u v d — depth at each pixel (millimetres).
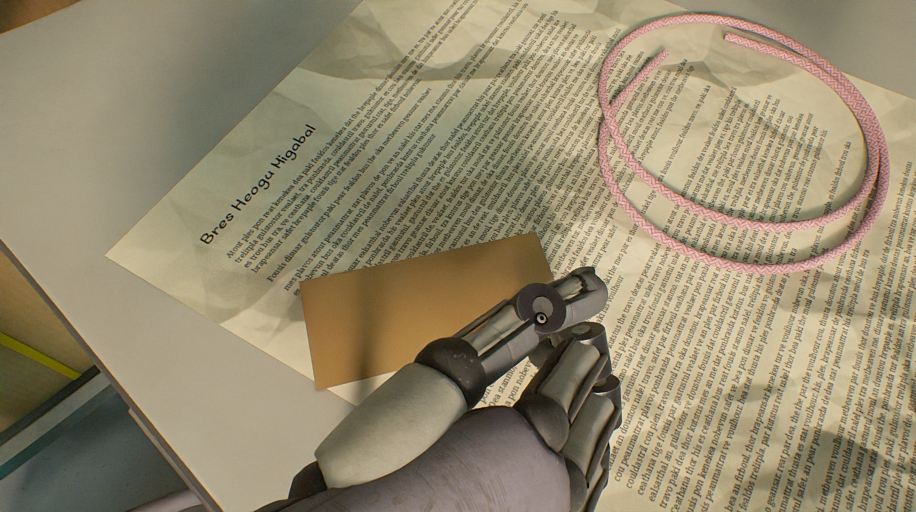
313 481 114
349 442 116
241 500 208
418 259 256
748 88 317
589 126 298
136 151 276
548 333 144
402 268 254
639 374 238
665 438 226
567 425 131
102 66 299
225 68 303
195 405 223
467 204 272
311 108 294
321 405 225
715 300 256
